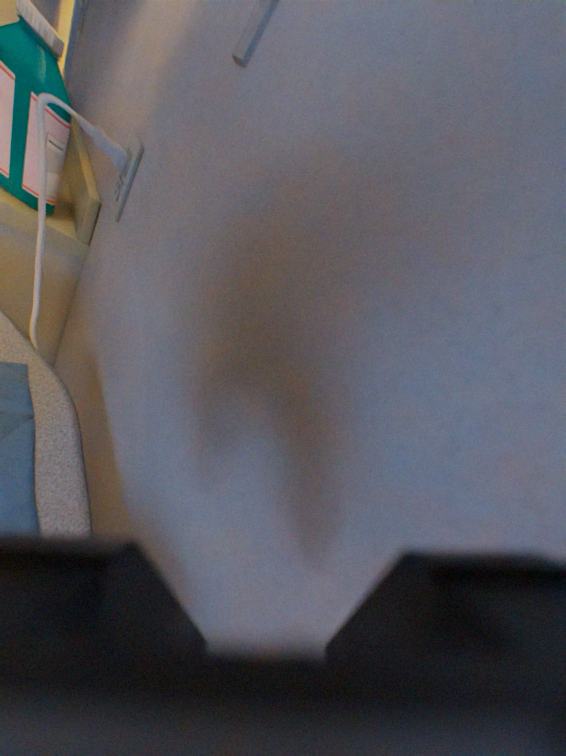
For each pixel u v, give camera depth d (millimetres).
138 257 223
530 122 56
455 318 65
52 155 272
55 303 416
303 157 101
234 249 129
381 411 76
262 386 111
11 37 206
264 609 105
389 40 79
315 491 91
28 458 170
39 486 166
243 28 132
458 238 65
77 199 353
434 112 70
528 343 55
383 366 77
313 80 99
